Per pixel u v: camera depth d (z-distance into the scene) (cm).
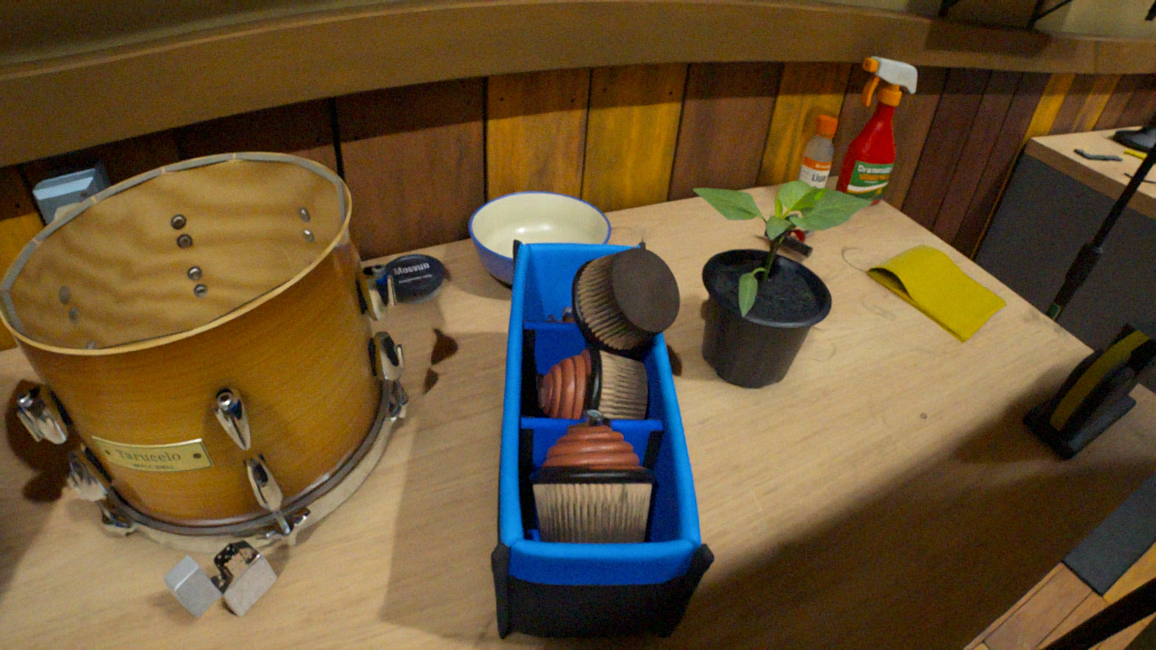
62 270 38.6
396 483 45.5
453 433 49.7
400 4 52.1
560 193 75.7
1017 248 127.1
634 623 33.0
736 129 81.4
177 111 46.2
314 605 37.2
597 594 30.5
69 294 39.2
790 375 57.1
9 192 46.1
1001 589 39.1
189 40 43.8
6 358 52.2
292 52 48.0
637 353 43.2
